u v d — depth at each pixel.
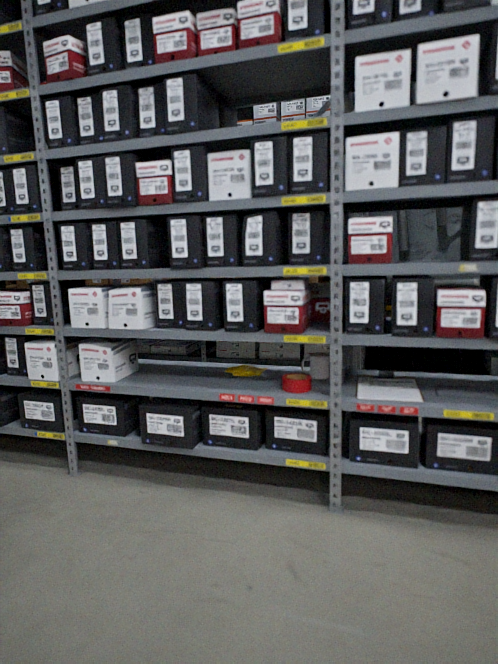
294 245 1.569
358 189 1.429
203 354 3.458
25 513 1.698
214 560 1.404
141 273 1.716
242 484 1.865
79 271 1.800
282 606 1.213
